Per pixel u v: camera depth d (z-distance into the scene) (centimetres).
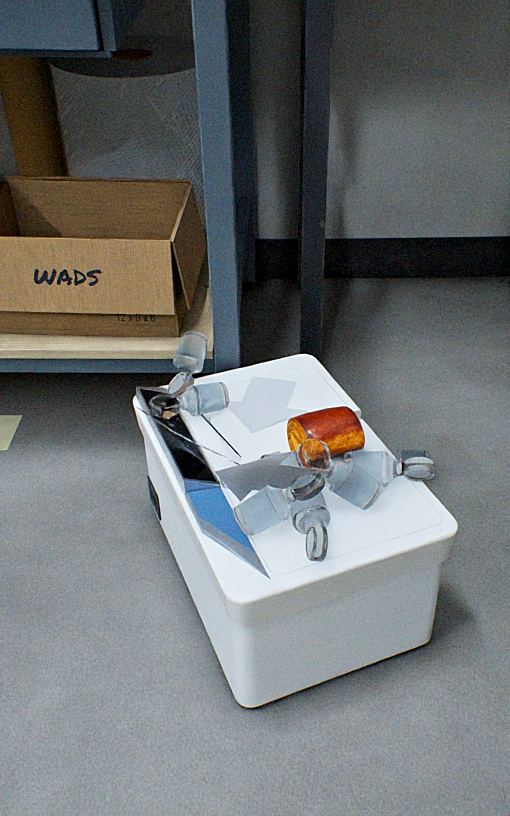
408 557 96.1
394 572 97.1
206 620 110.1
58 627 114.0
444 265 195.0
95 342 127.7
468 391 158.2
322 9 120.2
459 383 160.4
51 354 126.8
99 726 101.8
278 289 193.3
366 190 184.7
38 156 165.0
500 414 152.0
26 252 120.5
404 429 148.8
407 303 186.7
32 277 122.3
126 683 106.6
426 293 190.4
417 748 98.8
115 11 103.6
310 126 130.0
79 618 115.2
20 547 126.4
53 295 123.5
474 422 150.2
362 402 155.8
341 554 94.3
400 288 192.6
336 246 192.7
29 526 130.1
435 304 186.1
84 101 142.8
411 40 166.2
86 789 95.6
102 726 101.8
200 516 98.3
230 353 125.2
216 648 107.9
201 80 101.3
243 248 158.7
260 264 195.9
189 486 101.9
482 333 175.5
